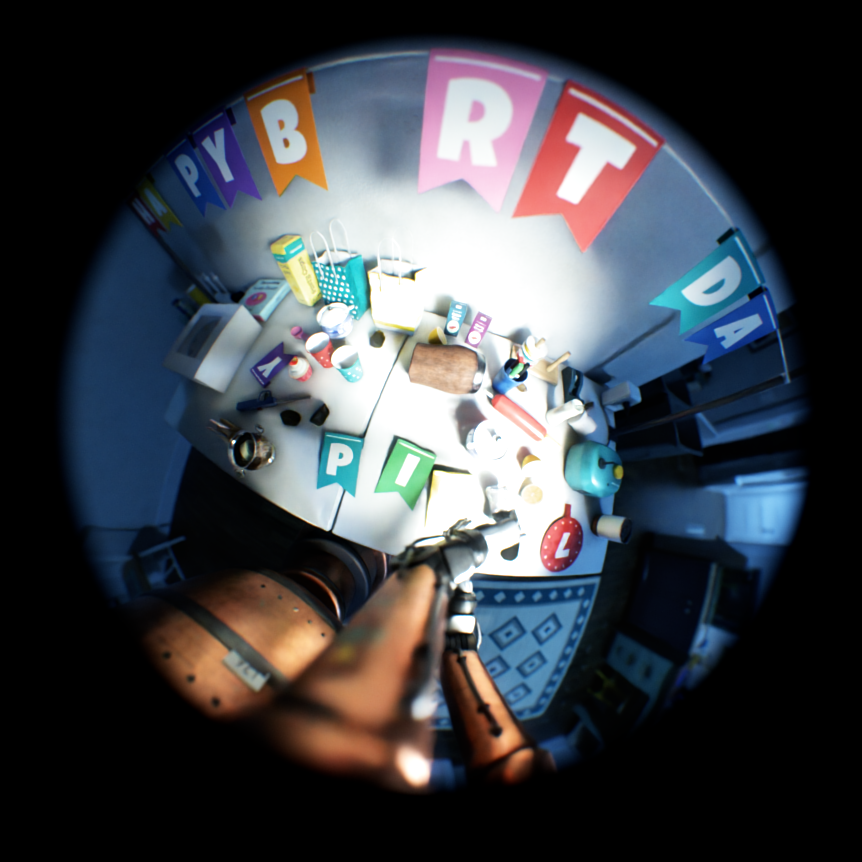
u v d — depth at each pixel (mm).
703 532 1221
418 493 424
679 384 670
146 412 517
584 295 379
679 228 120
